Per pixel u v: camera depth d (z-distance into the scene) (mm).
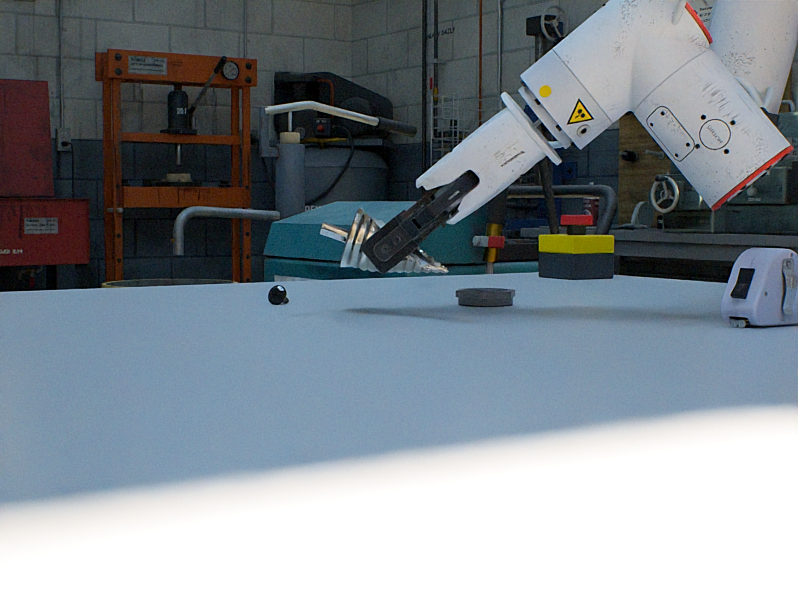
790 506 363
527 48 5609
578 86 939
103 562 305
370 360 705
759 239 3814
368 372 654
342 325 908
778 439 467
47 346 769
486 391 589
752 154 908
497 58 5759
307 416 518
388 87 6597
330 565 304
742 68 1002
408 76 6432
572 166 5361
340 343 790
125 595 279
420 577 294
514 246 1972
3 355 722
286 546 321
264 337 825
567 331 868
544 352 744
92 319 950
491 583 289
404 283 1390
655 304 1105
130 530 335
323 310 1035
